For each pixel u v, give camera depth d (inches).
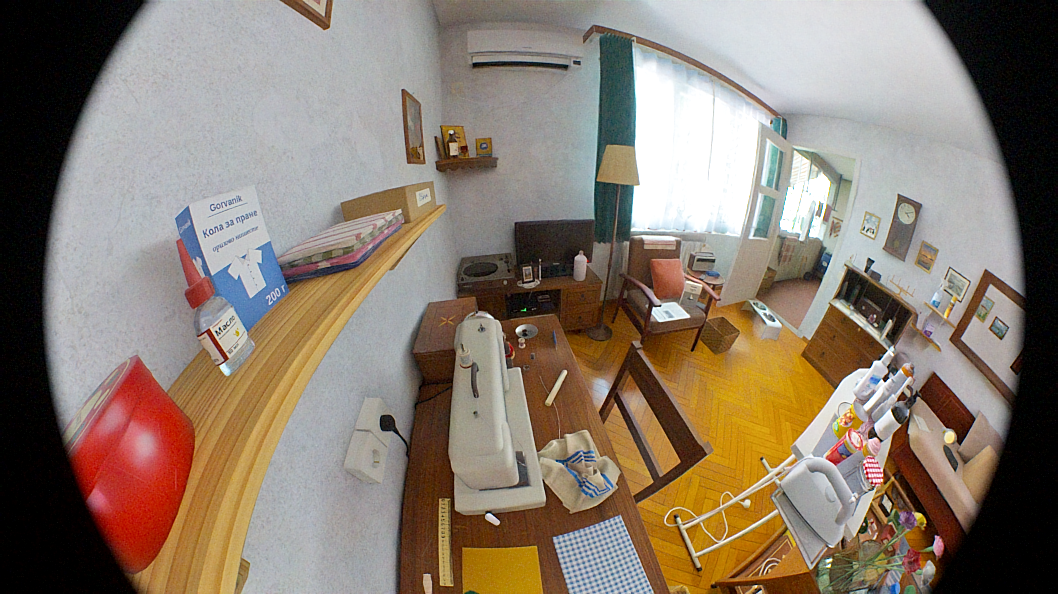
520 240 65.64
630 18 31.51
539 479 15.94
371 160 18.71
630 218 67.59
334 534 6.79
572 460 19.47
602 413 34.42
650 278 73.04
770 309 88.15
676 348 72.06
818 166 72.58
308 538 4.91
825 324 47.11
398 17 14.59
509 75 47.90
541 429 23.02
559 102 54.40
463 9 29.29
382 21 11.86
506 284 65.29
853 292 36.79
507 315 69.38
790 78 25.47
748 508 25.48
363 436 12.95
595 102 55.31
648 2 23.16
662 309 63.62
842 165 55.50
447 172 60.53
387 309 23.01
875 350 24.33
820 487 6.22
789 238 94.56
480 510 13.80
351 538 7.87
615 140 53.39
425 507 15.13
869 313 29.70
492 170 62.85
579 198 71.89
